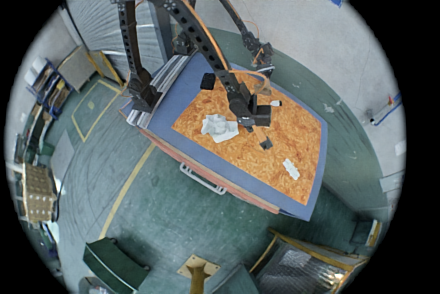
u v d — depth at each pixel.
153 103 0.550
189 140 0.536
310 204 0.424
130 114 0.539
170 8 0.122
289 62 0.524
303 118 0.584
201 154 0.516
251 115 0.343
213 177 0.709
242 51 0.659
